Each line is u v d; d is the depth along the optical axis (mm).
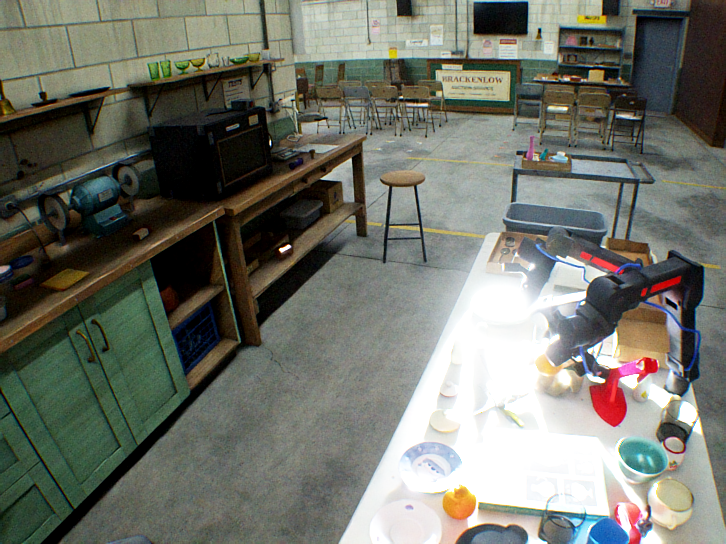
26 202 1842
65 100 1798
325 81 12140
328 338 2741
